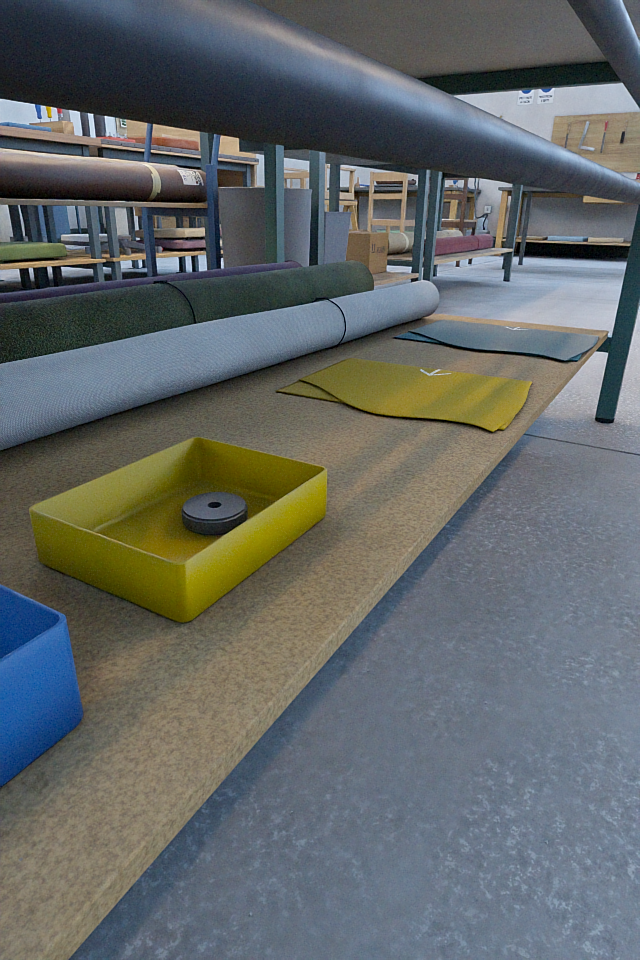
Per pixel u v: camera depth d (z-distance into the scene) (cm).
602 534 105.8
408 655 76.2
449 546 101.2
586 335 143.2
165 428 80.3
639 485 125.3
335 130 15.3
